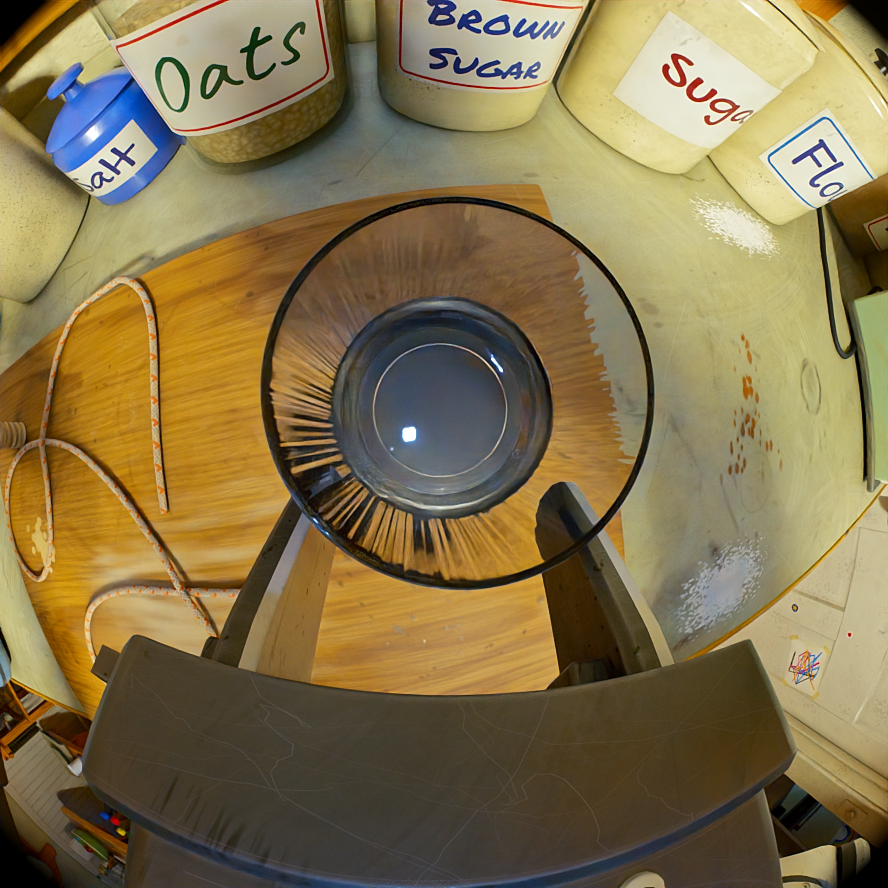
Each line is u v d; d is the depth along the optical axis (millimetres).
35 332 142
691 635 204
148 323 137
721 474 202
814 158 106
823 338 224
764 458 209
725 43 55
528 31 90
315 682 155
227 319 148
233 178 162
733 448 203
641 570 196
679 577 200
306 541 66
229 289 147
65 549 134
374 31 155
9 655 125
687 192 199
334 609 156
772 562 214
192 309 145
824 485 225
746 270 206
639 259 192
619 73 123
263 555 58
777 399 210
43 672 138
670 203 196
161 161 144
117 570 141
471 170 179
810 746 333
